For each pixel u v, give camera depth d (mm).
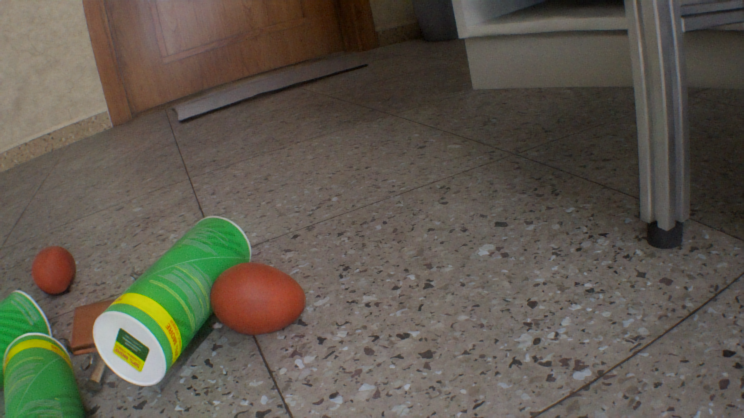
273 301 436
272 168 919
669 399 295
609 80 1003
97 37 1825
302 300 459
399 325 439
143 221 811
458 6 1078
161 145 1345
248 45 2222
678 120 411
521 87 1111
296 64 2337
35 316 472
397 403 355
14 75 1730
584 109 891
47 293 605
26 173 1569
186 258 454
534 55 1065
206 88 2204
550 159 706
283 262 585
